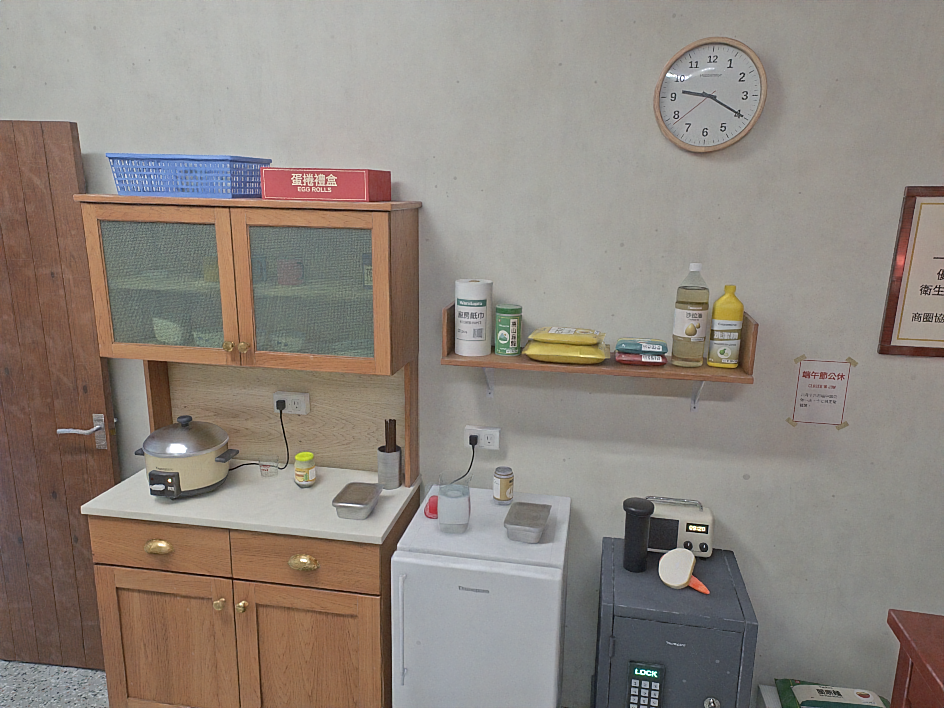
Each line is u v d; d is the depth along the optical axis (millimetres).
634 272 2160
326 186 1989
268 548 2112
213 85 2271
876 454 2155
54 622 2711
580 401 2290
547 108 2096
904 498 2171
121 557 2221
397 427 2416
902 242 1985
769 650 2371
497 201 2188
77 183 2272
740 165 2034
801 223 2041
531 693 1969
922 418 2106
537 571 1894
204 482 2230
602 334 2152
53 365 2445
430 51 2120
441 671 2008
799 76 1955
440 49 2114
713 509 2292
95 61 2327
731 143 1984
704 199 2074
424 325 2329
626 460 2308
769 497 2248
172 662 2292
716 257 2106
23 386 2483
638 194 2105
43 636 2734
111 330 2189
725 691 1987
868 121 1950
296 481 2325
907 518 2184
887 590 2248
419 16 2103
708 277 2123
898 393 2102
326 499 2251
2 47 2376
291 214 1986
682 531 2209
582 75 2056
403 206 2029
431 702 2039
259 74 2235
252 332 2097
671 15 1978
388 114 2188
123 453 2674
